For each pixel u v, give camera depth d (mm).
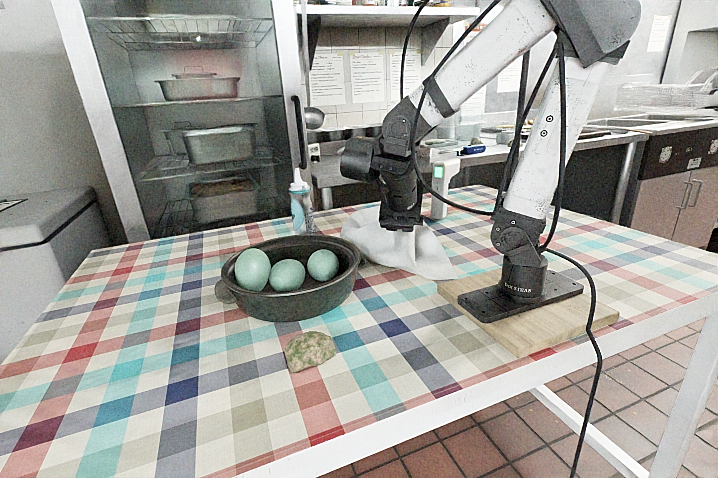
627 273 651
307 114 1290
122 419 413
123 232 1743
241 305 562
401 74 548
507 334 485
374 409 405
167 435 389
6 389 471
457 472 1149
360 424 387
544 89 2345
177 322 592
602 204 2014
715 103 2507
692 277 625
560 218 934
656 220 1961
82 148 1574
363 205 1153
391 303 606
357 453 409
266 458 357
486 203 1093
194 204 1238
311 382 449
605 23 376
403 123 508
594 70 403
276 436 380
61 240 1152
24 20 1376
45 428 408
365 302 614
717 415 1284
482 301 545
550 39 2235
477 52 452
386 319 564
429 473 1151
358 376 454
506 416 1332
